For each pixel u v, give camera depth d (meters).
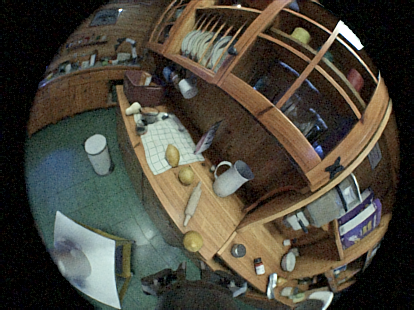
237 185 0.512
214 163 0.744
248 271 0.369
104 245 0.236
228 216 0.543
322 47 0.093
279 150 0.555
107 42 0.667
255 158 0.661
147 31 1.043
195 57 0.450
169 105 0.922
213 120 0.776
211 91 0.713
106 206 0.816
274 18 0.127
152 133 0.626
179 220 0.416
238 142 0.705
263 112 0.278
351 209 0.242
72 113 0.844
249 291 0.487
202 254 0.362
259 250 0.477
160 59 0.797
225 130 0.739
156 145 0.590
